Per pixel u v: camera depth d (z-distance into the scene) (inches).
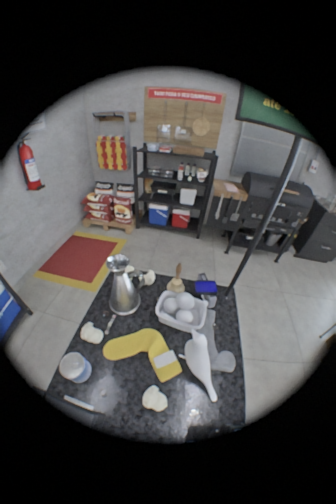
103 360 20.61
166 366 20.41
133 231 105.60
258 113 12.65
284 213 72.96
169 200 96.33
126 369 20.08
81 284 71.82
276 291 76.28
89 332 21.04
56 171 76.41
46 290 67.61
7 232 57.03
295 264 92.47
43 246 78.07
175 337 23.80
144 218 109.68
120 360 20.85
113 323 24.67
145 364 20.75
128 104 78.97
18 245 63.40
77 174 92.93
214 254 93.96
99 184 104.71
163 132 84.88
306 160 78.27
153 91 72.21
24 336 51.80
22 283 67.79
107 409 16.42
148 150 78.13
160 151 76.89
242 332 60.32
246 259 23.41
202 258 90.64
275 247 91.81
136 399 17.61
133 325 24.71
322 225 78.06
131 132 88.52
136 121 84.32
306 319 64.92
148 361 21.07
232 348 22.93
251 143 80.65
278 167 85.12
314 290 77.76
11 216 57.56
